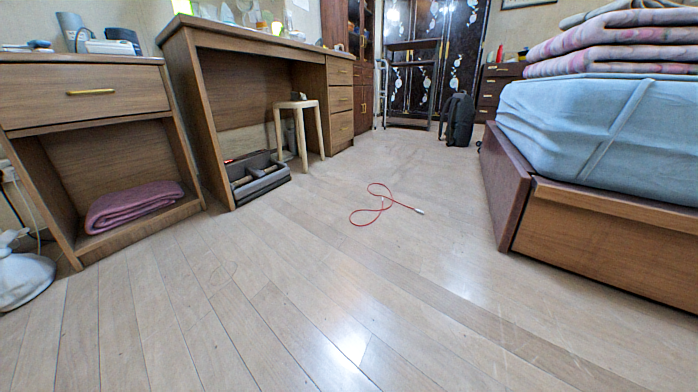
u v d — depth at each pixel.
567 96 0.471
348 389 0.355
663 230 0.408
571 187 0.494
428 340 0.426
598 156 0.448
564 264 0.554
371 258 0.643
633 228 0.442
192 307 0.489
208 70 1.065
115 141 0.784
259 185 0.998
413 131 2.487
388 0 3.093
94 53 0.552
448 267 0.604
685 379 0.314
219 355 0.398
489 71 2.636
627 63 0.497
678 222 0.372
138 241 0.702
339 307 0.497
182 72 0.773
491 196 0.888
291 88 1.621
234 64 1.185
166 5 0.886
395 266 0.612
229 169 1.049
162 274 0.576
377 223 0.810
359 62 2.006
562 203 0.520
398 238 0.727
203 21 0.658
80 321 0.435
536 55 0.905
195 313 0.475
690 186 0.369
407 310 0.488
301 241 0.717
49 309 0.451
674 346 0.365
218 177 0.864
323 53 1.272
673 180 0.383
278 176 1.100
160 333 0.429
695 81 0.350
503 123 1.066
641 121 0.393
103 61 0.543
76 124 0.522
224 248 0.682
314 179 1.206
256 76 1.328
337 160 1.518
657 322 0.414
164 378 0.357
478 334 0.432
